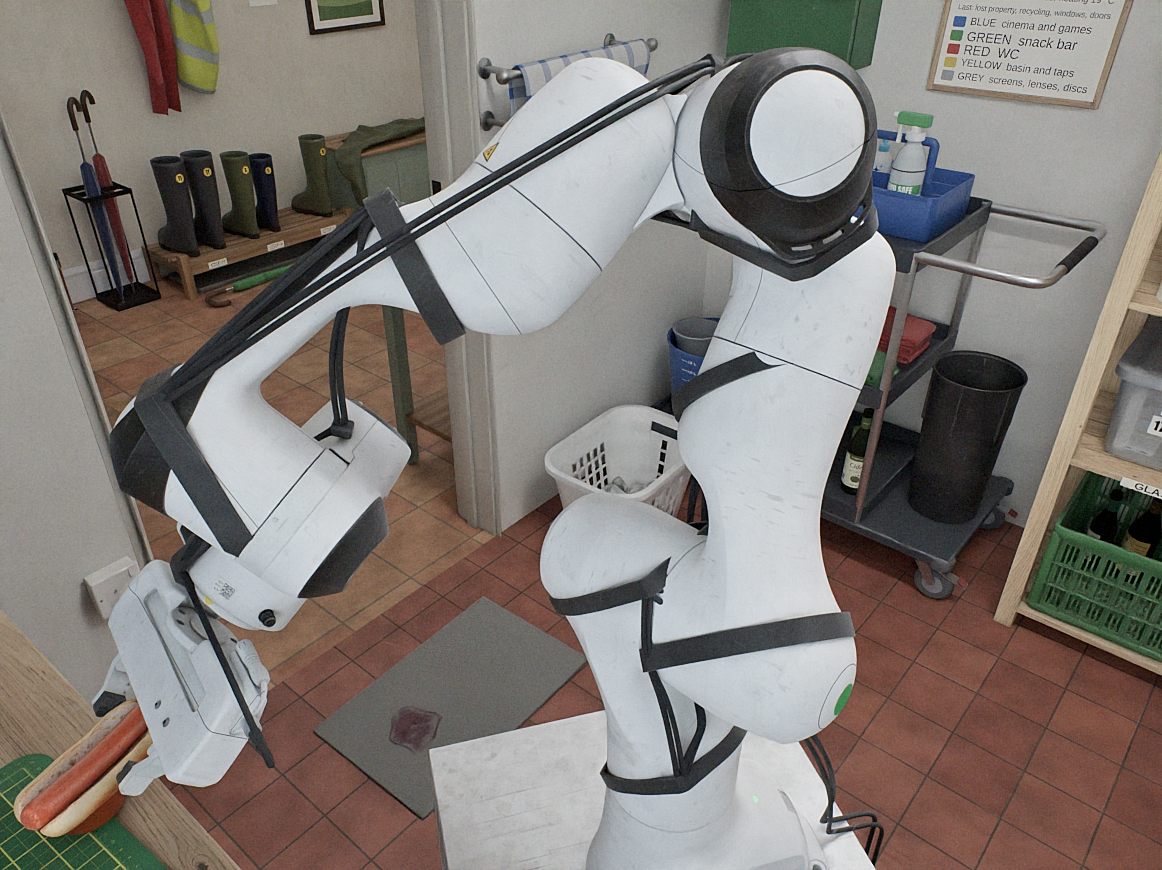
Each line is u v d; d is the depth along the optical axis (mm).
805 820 879
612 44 2229
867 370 612
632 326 2785
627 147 545
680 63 2498
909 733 2020
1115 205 2164
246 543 567
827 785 772
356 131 4667
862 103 506
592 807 900
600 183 543
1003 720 2053
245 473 560
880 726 2036
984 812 1855
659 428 2823
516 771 936
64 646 1679
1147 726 2044
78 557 1636
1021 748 1989
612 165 543
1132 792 1900
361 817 1842
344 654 2222
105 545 1668
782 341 585
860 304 584
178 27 3869
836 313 580
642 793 705
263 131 4445
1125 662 2205
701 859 746
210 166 3943
